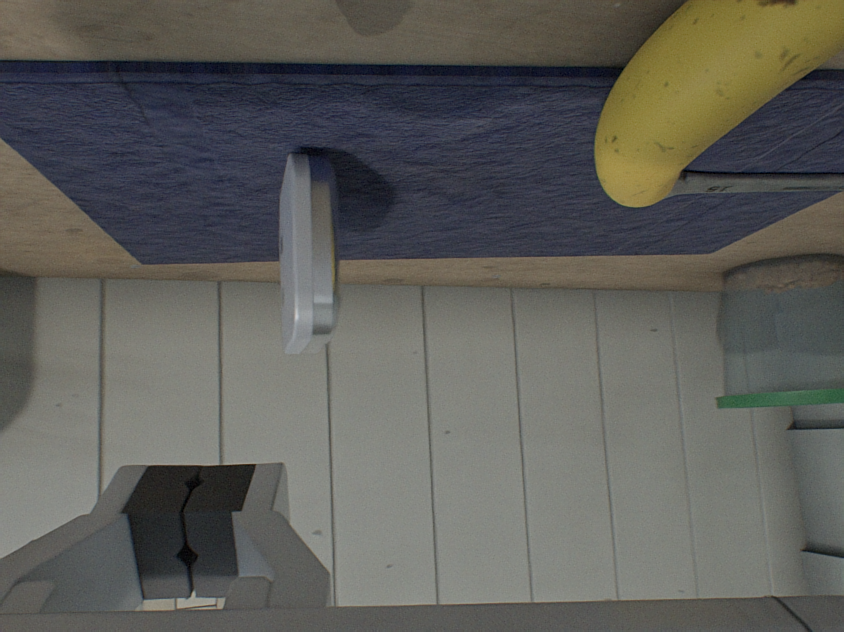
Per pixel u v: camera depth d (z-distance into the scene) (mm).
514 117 268
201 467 130
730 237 464
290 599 95
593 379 637
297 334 274
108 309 518
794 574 676
